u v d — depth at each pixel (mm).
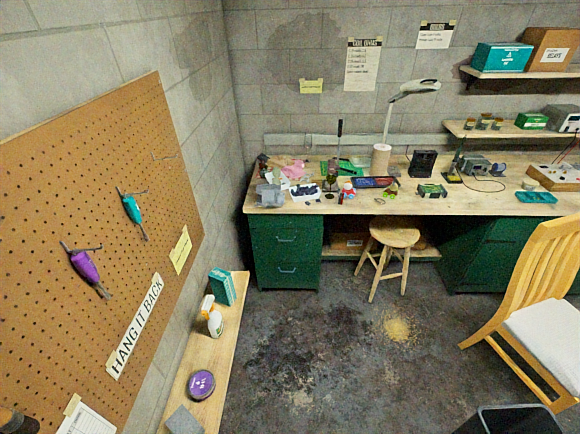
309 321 2045
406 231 1883
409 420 1555
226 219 1764
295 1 1600
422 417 1565
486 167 1842
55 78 536
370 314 2082
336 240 2323
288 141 2097
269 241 1862
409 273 2385
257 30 1695
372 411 1593
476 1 1570
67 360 544
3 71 443
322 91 1901
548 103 1896
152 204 848
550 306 1557
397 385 1697
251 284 2322
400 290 2248
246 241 2412
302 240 1845
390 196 1683
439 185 1736
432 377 1729
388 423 1546
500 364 1783
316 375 1751
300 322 2040
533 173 1841
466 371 1753
